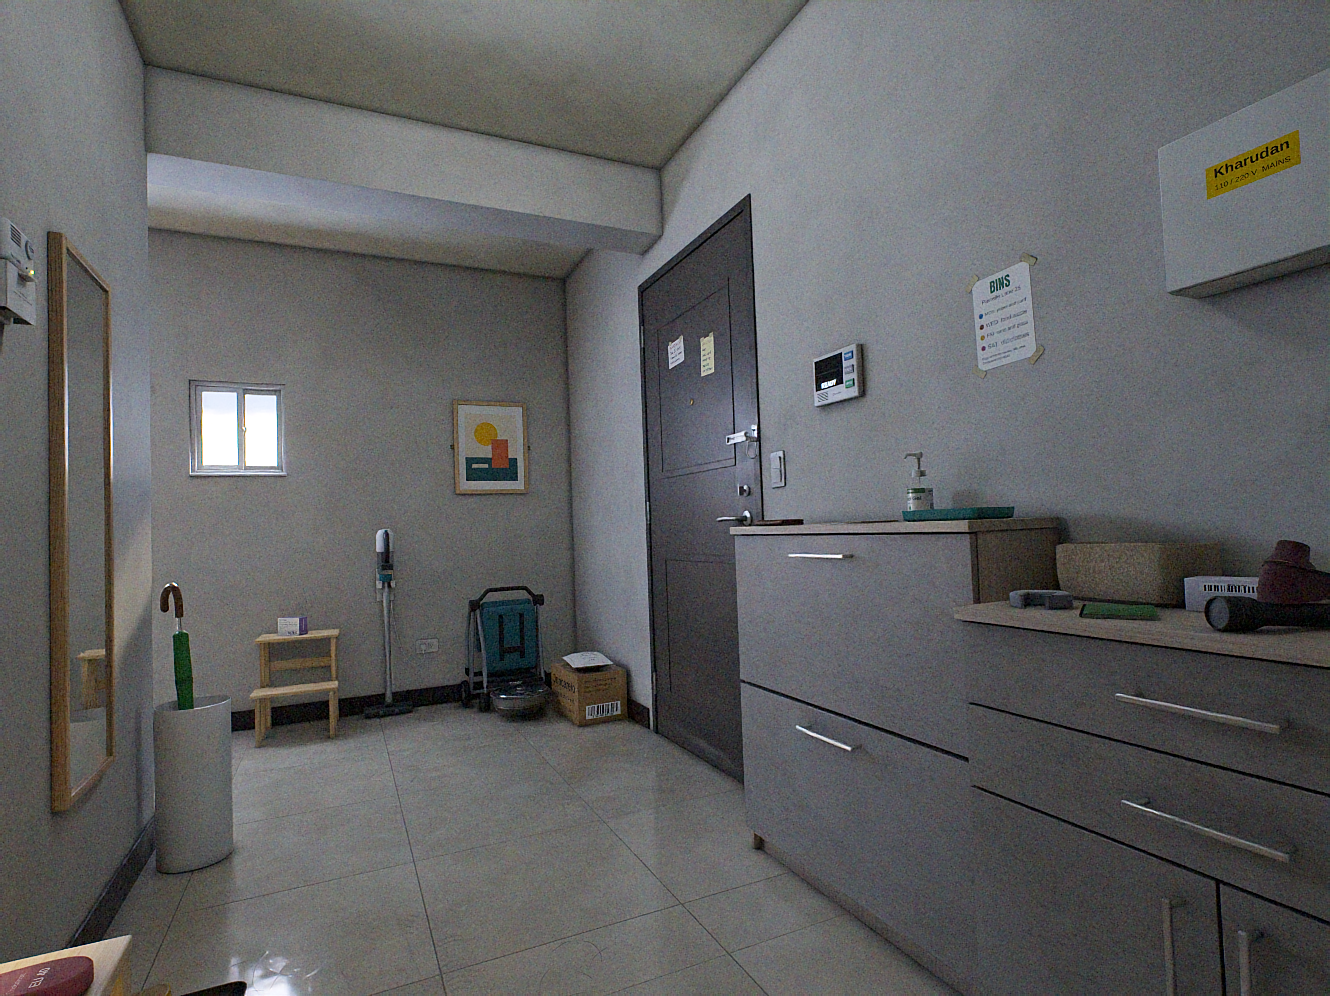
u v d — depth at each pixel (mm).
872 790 1598
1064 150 1426
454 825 2345
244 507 3682
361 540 3916
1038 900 1099
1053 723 1083
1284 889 811
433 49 2328
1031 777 1106
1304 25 1072
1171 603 1106
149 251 3555
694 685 2956
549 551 4372
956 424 1686
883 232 1897
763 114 2409
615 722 3524
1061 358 1440
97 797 1756
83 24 1767
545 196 2929
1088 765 1022
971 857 1350
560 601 4388
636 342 3453
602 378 3899
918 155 1779
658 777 2727
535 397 4379
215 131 2429
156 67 2364
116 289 1994
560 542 4405
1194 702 893
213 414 3684
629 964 1564
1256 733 833
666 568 3187
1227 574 1178
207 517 3610
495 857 2103
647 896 1849
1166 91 1250
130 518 2085
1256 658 839
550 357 4432
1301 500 1086
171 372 3572
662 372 3187
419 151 2719
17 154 1378
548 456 4397
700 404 2862
